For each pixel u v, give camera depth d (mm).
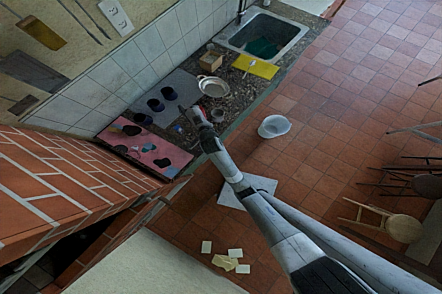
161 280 1076
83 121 710
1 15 355
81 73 564
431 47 2052
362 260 359
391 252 1079
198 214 1576
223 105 870
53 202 297
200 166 1689
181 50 858
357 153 1720
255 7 1034
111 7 493
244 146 1741
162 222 1559
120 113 851
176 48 820
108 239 722
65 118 635
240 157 1712
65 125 657
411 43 2068
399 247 1504
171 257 1336
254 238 1523
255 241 1517
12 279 356
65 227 280
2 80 429
